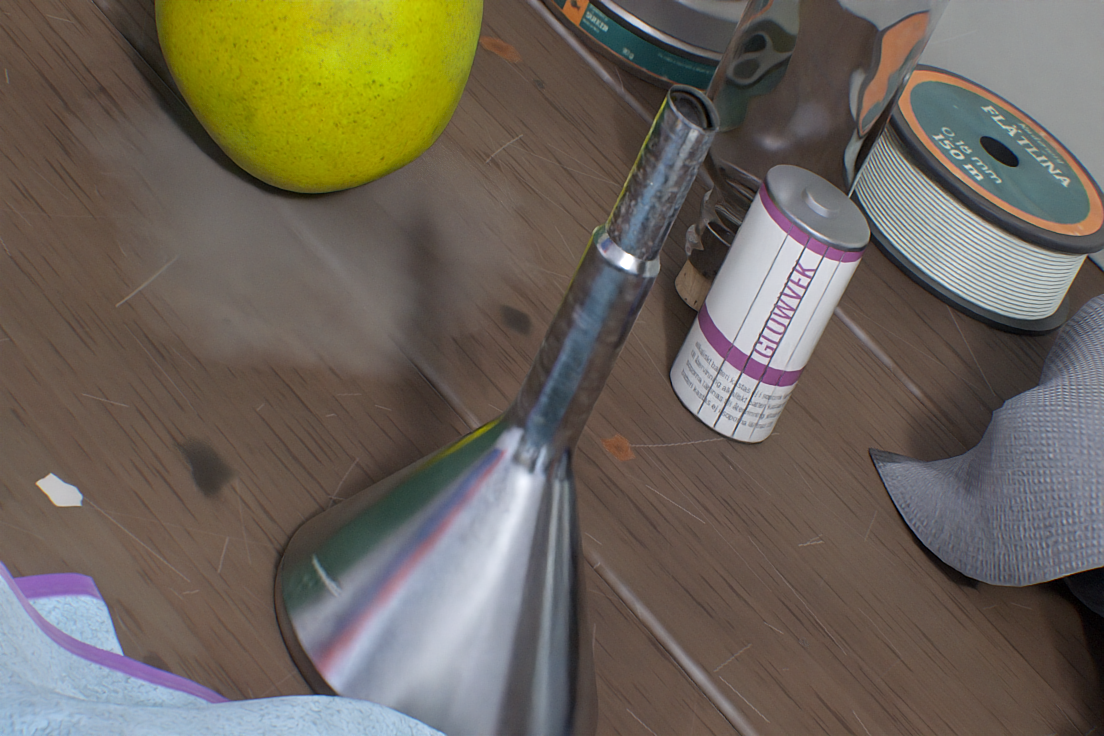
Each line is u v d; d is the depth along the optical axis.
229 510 0.516
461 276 0.621
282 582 0.500
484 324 0.610
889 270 0.731
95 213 0.568
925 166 0.725
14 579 0.460
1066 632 0.634
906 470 0.648
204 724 0.403
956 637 0.609
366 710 0.426
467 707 0.485
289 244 0.596
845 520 0.623
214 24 0.573
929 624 0.607
